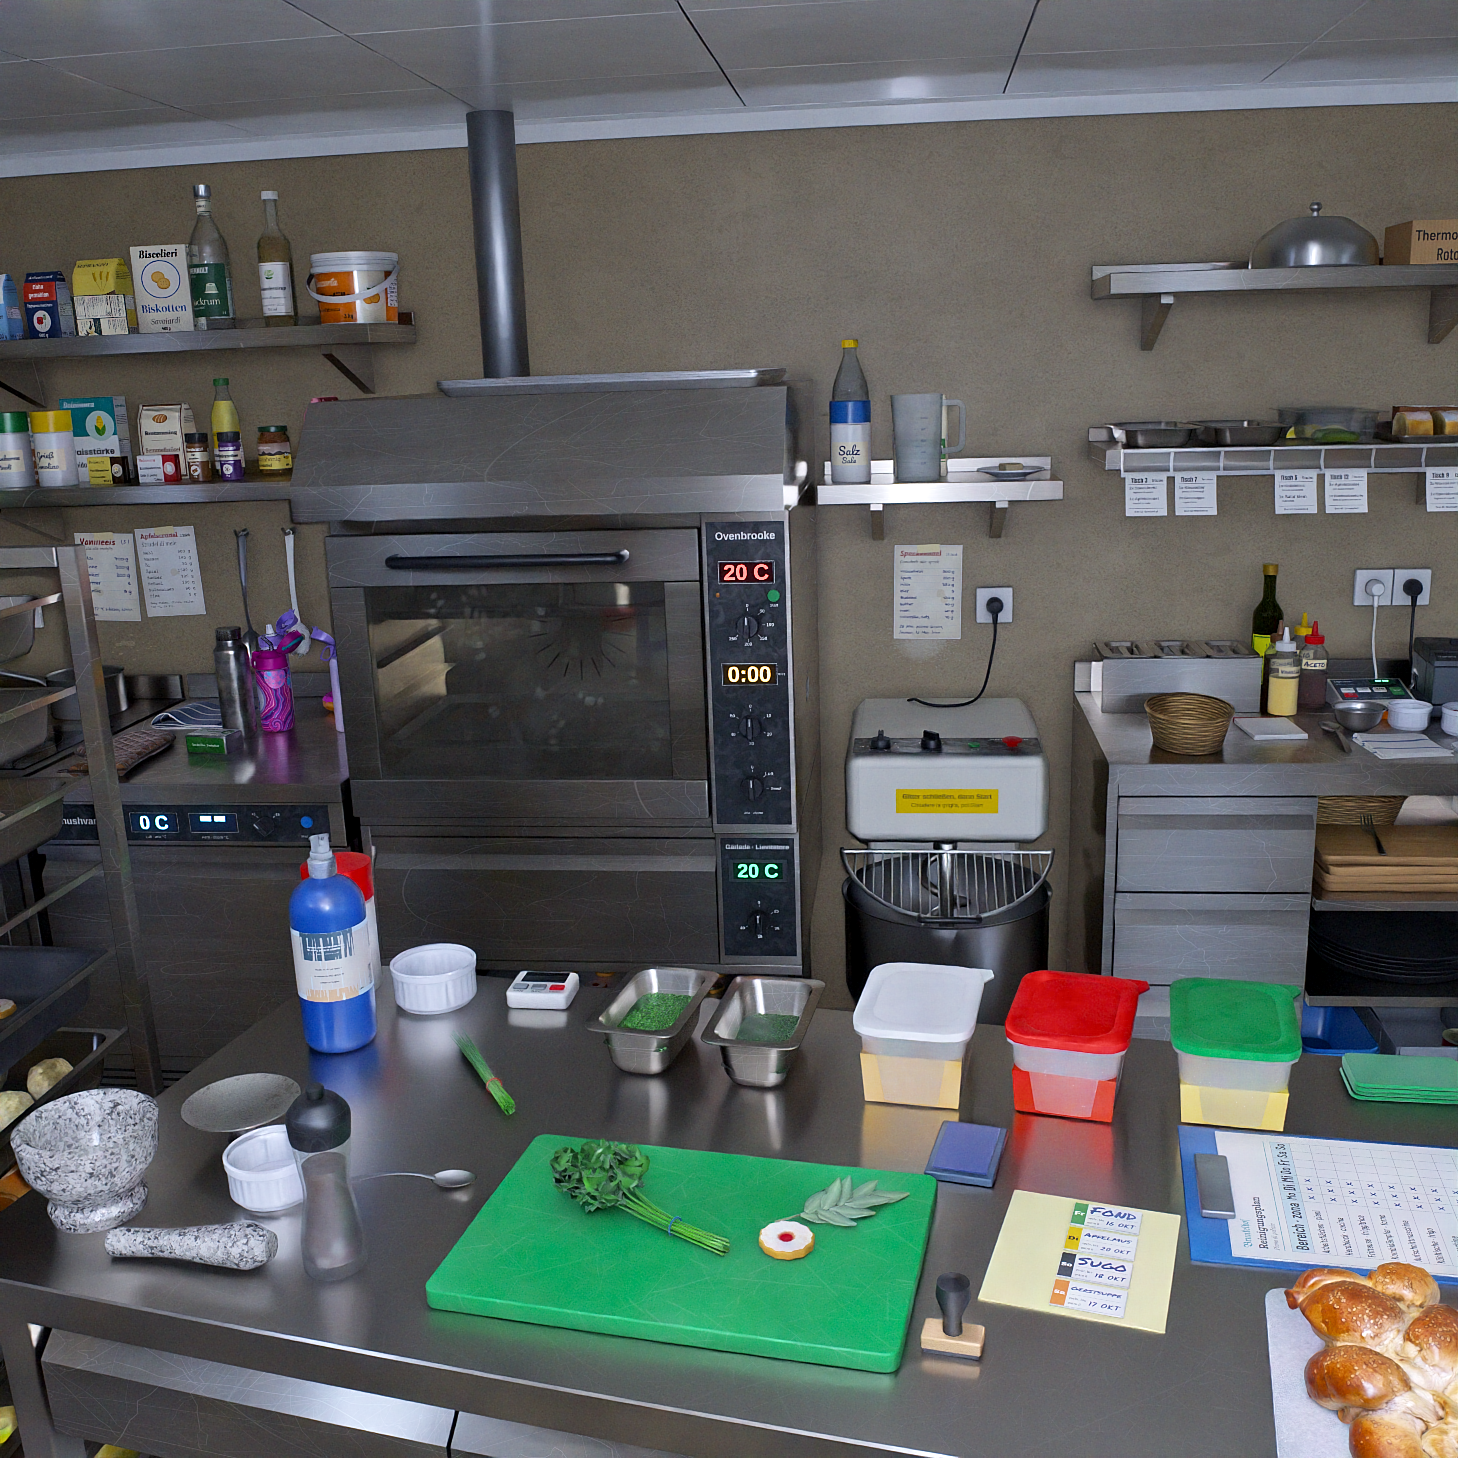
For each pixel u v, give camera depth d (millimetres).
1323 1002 2809
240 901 2867
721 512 2551
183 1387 1264
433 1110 1526
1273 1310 1155
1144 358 3110
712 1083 1564
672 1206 1306
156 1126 1347
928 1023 1483
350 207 3217
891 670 3344
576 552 2597
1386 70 2806
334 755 2959
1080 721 3166
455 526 2651
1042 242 3074
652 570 2590
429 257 3226
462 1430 1193
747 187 3113
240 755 2984
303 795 2771
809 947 3460
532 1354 1140
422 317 3261
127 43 2235
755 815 2683
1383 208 2980
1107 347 3113
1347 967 2894
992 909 3102
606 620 3158
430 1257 1270
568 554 2544
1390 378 3063
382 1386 1152
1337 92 2930
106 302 3105
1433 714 2948
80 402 3282
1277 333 3066
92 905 2907
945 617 3298
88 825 2862
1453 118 2922
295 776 2814
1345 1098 1482
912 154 3059
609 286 3198
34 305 3199
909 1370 1107
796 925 2773
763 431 2446
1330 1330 1053
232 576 3467
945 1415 1058
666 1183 1343
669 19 2236
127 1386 1282
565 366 3253
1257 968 2801
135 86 2567
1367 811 3015
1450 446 2780
